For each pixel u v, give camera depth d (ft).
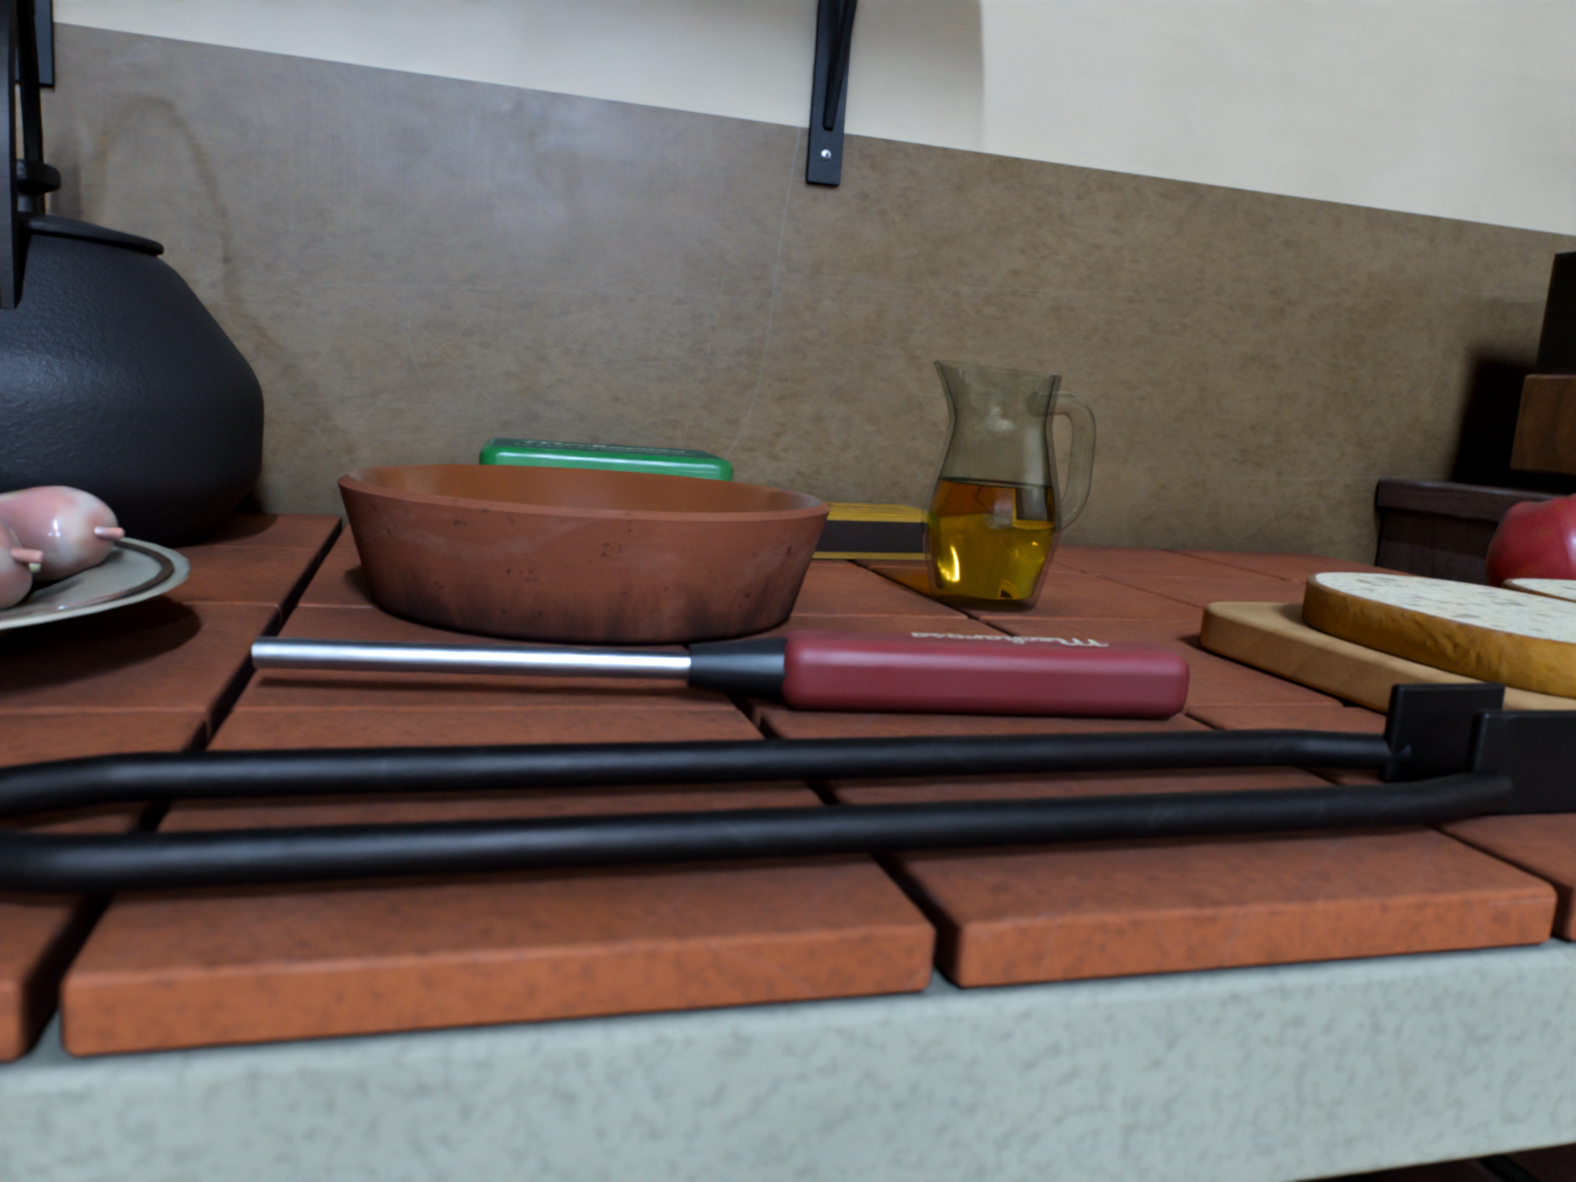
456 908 0.645
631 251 2.380
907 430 2.608
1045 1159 0.709
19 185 1.700
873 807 0.737
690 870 0.719
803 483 2.564
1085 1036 0.701
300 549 1.846
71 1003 0.548
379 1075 0.587
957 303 2.588
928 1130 0.682
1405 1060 0.775
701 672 1.080
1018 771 0.918
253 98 2.151
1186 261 2.722
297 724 0.952
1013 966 0.686
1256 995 0.731
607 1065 0.620
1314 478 2.922
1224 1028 0.729
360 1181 0.594
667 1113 0.634
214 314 2.195
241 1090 0.570
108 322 1.601
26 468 1.523
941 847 0.747
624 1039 0.621
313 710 1.011
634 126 2.340
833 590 1.825
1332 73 2.739
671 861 0.693
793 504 1.657
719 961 0.634
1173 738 0.960
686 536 1.284
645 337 2.418
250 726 0.938
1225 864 0.793
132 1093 0.556
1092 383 2.711
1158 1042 0.717
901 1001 0.670
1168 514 2.827
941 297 2.576
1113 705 1.138
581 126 2.313
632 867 0.717
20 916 0.601
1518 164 2.923
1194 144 2.676
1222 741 0.972
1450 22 2.801
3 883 0.595
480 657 1.052
